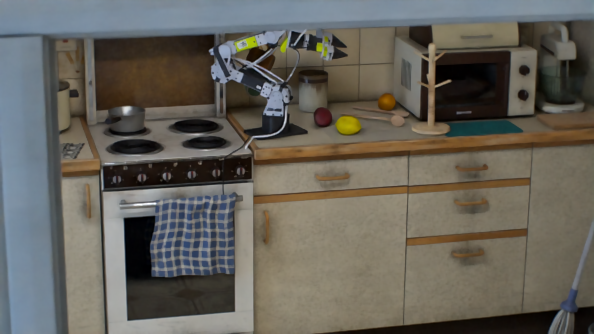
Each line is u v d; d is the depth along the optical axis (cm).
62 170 481.5
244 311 514.4
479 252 535.5
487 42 535.7
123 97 535.8
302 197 510.6
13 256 152.0
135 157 491.6
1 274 153.7
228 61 510.4
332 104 560.8
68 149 495.0
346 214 517.1
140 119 519.3
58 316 156.8
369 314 531.7
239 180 500.1
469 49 534.1
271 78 554.7
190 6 148.6
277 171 505.4
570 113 543.7
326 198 513.0
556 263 545.4
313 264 519.8
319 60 557.4
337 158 509.4
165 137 517.1
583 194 539.3
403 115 540.1
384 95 548.6
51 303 155.0
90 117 531.3
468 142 516.2
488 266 538.3
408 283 531.9
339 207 515.5
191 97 542.5
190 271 496.9
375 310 531.8
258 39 506.0
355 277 525.6
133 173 489.0
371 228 521.2
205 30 151.3
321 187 511.4
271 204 508.6
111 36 153.4
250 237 506.3
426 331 546.9
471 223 530.9
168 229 490.4
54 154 155.7
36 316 154.7
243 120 535.6
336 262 521.9
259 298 518.5
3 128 147.5
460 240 531.7
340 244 520.1
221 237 496.2
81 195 490.0
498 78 534.5
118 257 496.2
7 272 153.8
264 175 504.6
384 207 520.0
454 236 530.6
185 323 510.0
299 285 520.9
